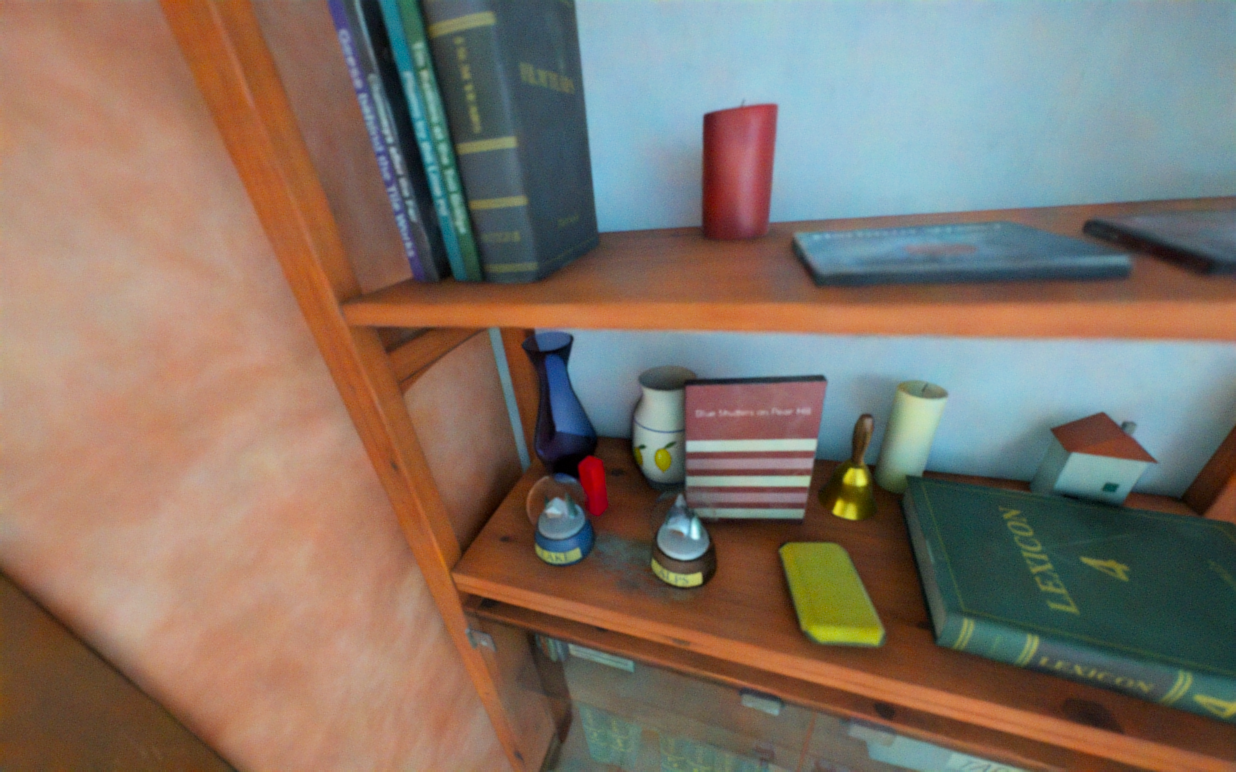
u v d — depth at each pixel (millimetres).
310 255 315
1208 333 182
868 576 430
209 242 330
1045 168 395
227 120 280
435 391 581
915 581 421
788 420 429
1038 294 205
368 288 469
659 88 457
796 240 335
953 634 350
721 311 242
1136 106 359
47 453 261
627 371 644
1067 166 390
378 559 509
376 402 378
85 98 265
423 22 270
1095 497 454
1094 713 315
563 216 363
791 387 411
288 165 292
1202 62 338
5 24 236
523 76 289
